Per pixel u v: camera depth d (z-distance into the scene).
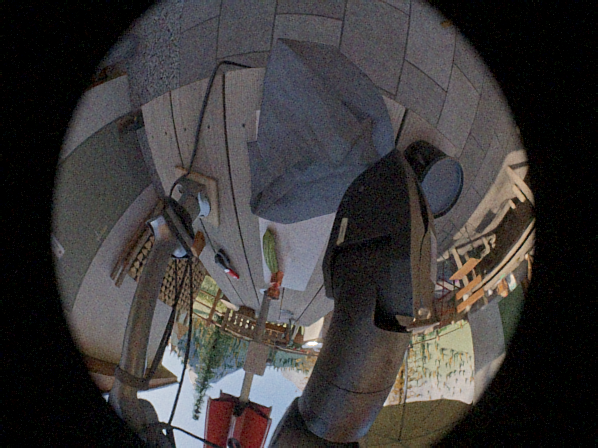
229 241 0.433
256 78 0.147
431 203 0.148
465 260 1.213
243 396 0.332
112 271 0.716
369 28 0.284
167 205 0.217
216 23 0.307
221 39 0.407
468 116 0.308
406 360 1.181
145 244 1.142
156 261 0.174
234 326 2.289
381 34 0.285
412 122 0.139
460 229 0.933
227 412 0.253
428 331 1.861
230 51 0.481
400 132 0.159
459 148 0.504
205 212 0.325
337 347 0.068
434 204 0.147
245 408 0.300
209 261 0.587
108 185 0.625
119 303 0.771
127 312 0.881
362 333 0.062
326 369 0.064
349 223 0.111
